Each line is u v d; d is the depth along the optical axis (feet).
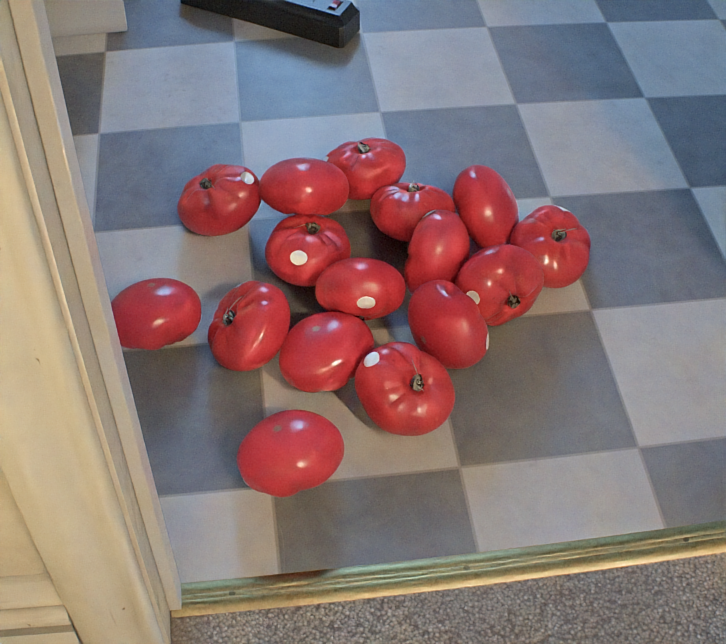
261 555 3.440
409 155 4.745
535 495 3.606
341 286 3.824
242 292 3.854
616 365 3.983
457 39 5.349
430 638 3.260
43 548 2.546
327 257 4.046
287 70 5.147
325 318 3.812
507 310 3.983
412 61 5.214
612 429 3.790
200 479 3.625
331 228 4.149
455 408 3.842
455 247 3.951
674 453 3.725
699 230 4.472
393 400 3.603
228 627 3.271
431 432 3.771
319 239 4.060
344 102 4.988
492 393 3.888
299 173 4.126
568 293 4.218
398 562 3.429
